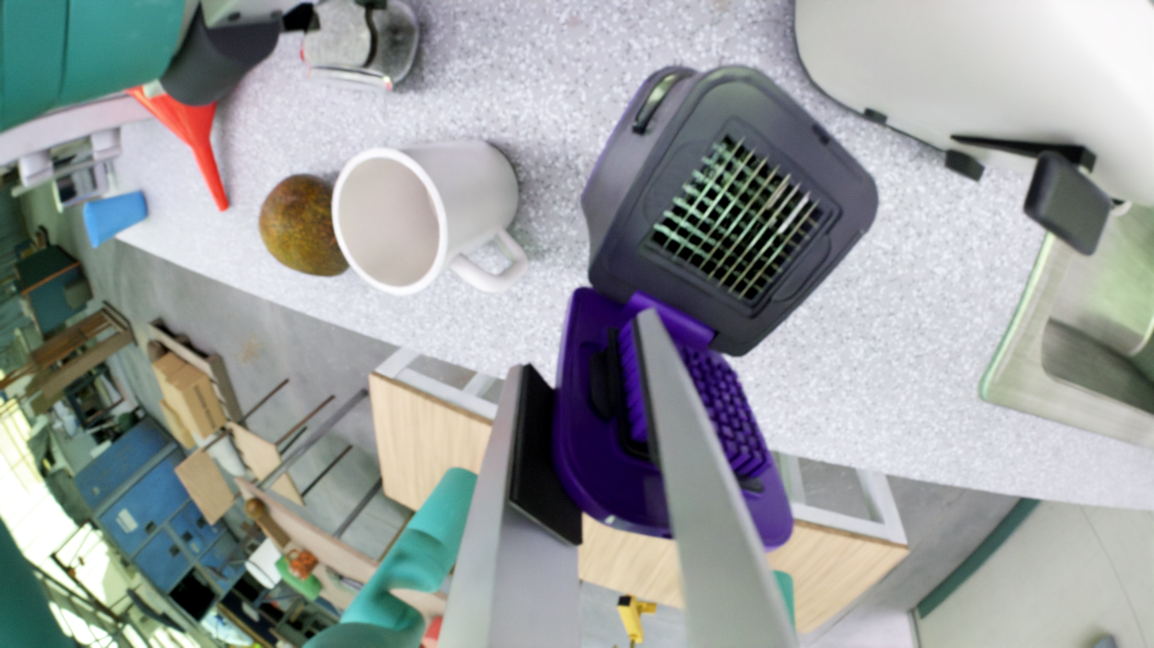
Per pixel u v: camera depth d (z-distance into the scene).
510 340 0.337
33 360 1.784
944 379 0.259
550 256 0.297
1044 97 0.060
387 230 0.253
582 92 0.243
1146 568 0.440
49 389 1.723
